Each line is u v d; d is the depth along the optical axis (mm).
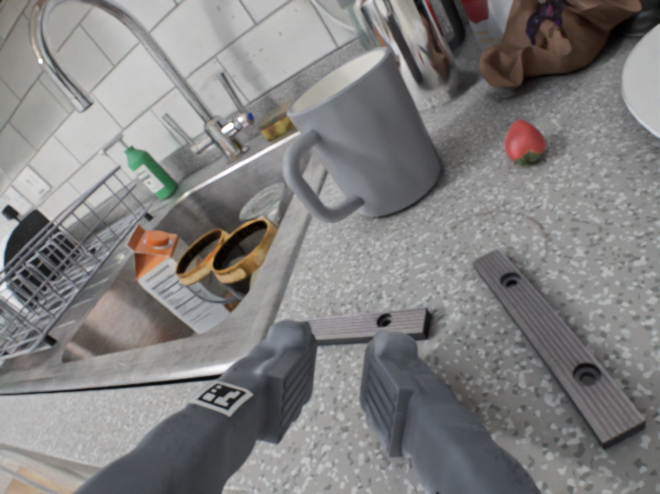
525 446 119
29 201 1015
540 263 170
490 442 90
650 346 118
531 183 212
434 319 181
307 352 138
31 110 787
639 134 189
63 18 625
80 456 260
